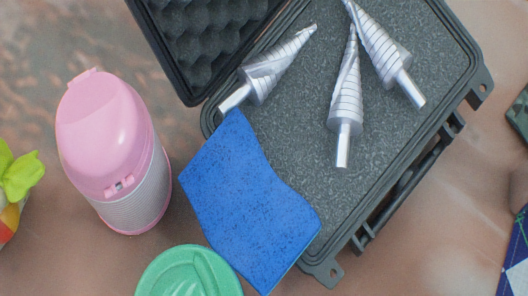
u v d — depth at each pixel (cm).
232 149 72.7
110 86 64.8
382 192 74.9
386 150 75.5
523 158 82.7
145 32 67.0
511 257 81.0
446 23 76.8
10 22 84.9
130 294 81.1
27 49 84.5
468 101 78.4
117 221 75.9
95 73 65.8
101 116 63.8
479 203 82.1
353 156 75.5
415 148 75.5
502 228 81.8
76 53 84.5
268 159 75.6
